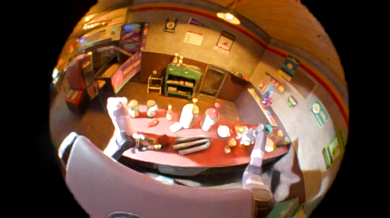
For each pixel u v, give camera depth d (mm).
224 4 1008
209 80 2749
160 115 884
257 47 1916
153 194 60
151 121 780
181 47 1987
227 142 908
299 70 994
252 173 347
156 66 2283
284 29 710
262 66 2117
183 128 869
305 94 923
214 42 1926
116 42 1444
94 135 1029
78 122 873
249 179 259
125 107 409
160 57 2112
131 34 1247
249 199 74
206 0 1007
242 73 2576
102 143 1052
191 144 745
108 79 1021
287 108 1361
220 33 1739
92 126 1099
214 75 2632
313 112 739
